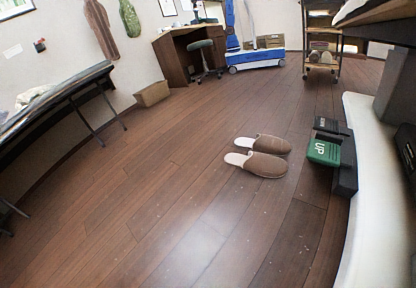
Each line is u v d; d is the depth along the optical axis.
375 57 1.567
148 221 0.436
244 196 0.444
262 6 2.324
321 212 0.327
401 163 0.233
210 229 0.381
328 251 0.243
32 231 0.418
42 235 0.399
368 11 0.130
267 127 0.699
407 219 0.140
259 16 2.535
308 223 0.318
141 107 1.614
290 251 0.279
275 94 0.989
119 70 1.368
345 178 0.284
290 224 0.333
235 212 0.408
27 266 0.244
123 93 1.503
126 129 1.152
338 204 0.323
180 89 1.752
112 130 1.288
